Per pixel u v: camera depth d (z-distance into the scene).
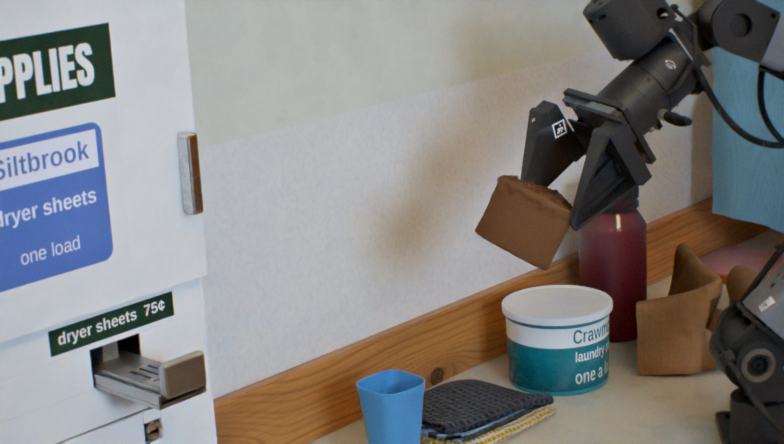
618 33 1.456
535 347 1.796
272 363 1.672
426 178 1.824
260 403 1.641
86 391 1.232
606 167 1.426
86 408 1.235
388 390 1.639
